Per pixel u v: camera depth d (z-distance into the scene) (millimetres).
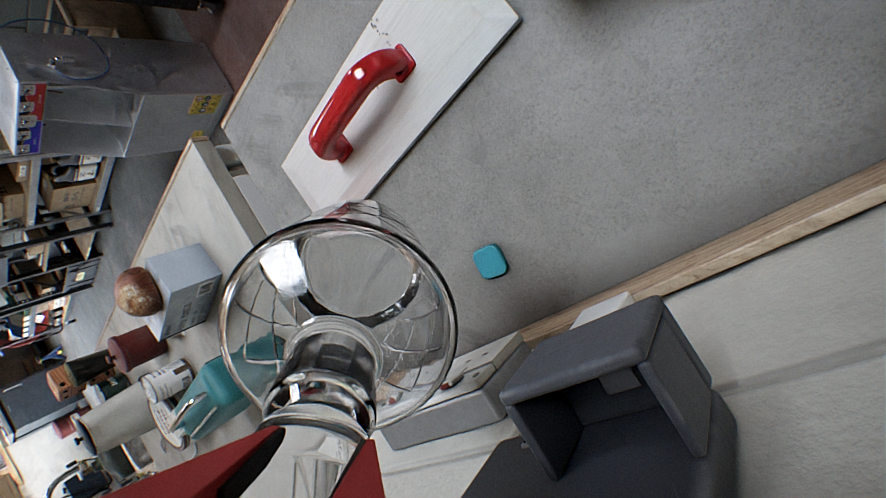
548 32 416
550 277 492
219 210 832
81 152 1939
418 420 392
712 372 232
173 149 2240
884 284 207
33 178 2601
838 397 161
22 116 1605
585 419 205
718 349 250
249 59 1986
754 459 159
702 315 305
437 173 534
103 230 3640
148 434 1569
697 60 358
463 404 355
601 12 386
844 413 152
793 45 320
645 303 176
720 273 357
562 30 409
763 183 357
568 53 412
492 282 537
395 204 586
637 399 188
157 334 912
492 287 540
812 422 158
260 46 1922
